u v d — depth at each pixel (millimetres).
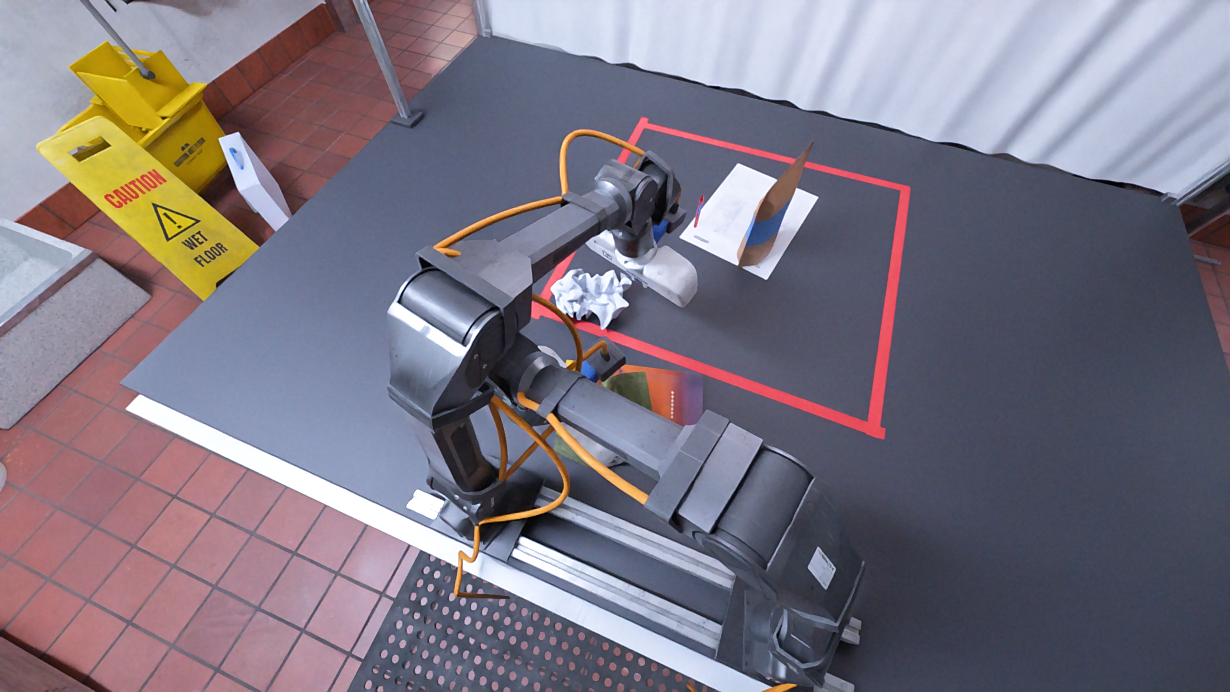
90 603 1324
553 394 406
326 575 1368
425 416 377
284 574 1368
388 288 924
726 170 1114
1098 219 1052
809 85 1188
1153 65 929
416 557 1395
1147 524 722
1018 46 980
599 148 1146
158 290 1868
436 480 560
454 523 592
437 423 383
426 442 442
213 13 2246
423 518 709
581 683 1245
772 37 1141
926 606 661
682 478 322
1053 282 959
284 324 878
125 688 1228
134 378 817
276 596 1340
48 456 1529
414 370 368
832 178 1106
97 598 1330
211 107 2359
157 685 1232
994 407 816
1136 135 1021
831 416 803
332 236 989
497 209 1037
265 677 1245
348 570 1376
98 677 1239
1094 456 775
